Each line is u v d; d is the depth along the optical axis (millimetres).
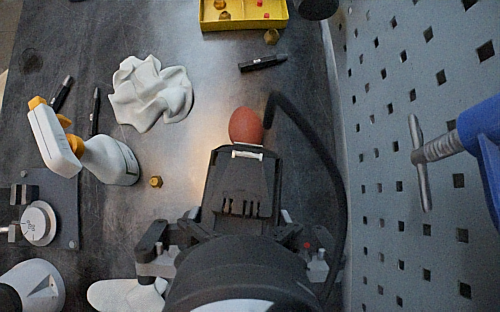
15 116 440
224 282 84
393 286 215
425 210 128
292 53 488
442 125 157
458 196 142
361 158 319
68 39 472
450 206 150
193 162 447
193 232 173
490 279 116
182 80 463
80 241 411
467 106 132
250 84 473
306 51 490
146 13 488
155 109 439
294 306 67
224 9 492
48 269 383
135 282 407
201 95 465
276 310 55
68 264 404
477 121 83
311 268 152
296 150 459
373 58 249
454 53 137
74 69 462
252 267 94
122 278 409
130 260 415
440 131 160
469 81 128
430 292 162
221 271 92
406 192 206
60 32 474
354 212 317
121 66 446
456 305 137
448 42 141
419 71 177
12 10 1353
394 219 224
